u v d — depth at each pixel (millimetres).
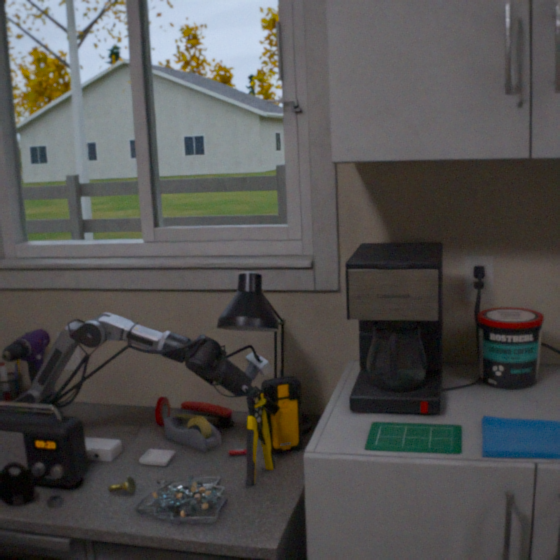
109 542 1378
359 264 1400
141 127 1894
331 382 1862
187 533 1324
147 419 1902
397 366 1414
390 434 1353
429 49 1339
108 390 2022
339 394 1590
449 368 1730
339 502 1292
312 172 1733
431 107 1364
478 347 1640
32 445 1486
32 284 1983
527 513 1216
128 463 1635
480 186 1664
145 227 1958
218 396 1946
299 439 1666
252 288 1516
